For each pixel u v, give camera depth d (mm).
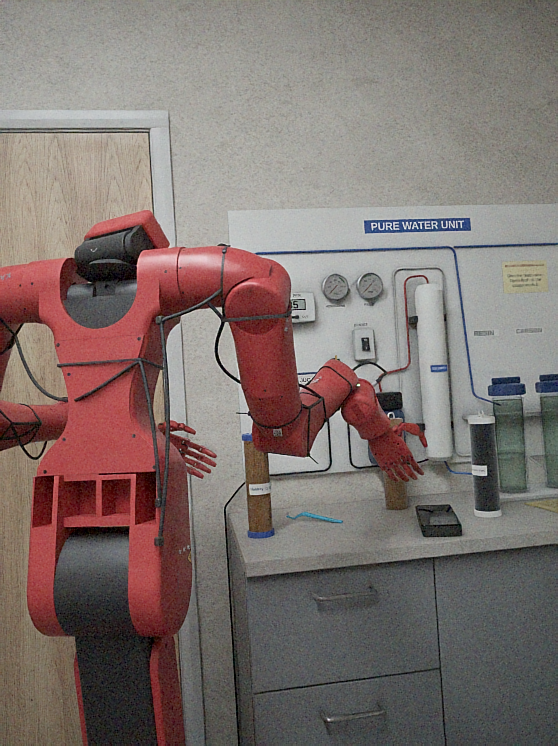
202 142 1875
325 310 1901
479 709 1425
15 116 1785
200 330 1859
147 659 920
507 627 1440
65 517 929
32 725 1762
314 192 1921
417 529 1519
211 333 1863
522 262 1999
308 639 1372
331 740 1373
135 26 1855
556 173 2041
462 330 1964
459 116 1997
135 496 894
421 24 1987
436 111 1986
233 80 1894
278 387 1002
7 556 1764
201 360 1857
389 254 1936
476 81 2009
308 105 1926
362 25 1958
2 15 1801
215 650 1839
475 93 2007
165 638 964
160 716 931
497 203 2008
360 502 1882
